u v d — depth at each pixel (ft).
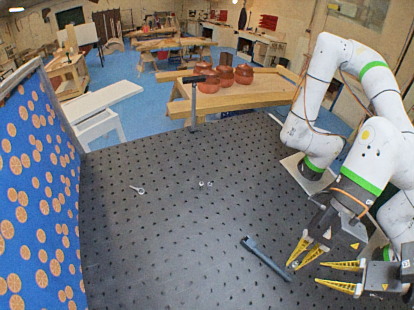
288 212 2.150
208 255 1.769
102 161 2.703
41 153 1.490
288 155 2.949
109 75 12.879
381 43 5.960
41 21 20.291
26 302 0.563
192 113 3.050
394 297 0.426
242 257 1.752
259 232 1.963
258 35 14.538
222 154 2.914
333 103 9.485
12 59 18.110
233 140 3.181
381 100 0.997
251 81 6.551
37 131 1.475
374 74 1.075
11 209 0.835
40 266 0.905
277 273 1.588
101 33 21.560
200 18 27.236
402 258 0.434
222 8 20.561
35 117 1.463
